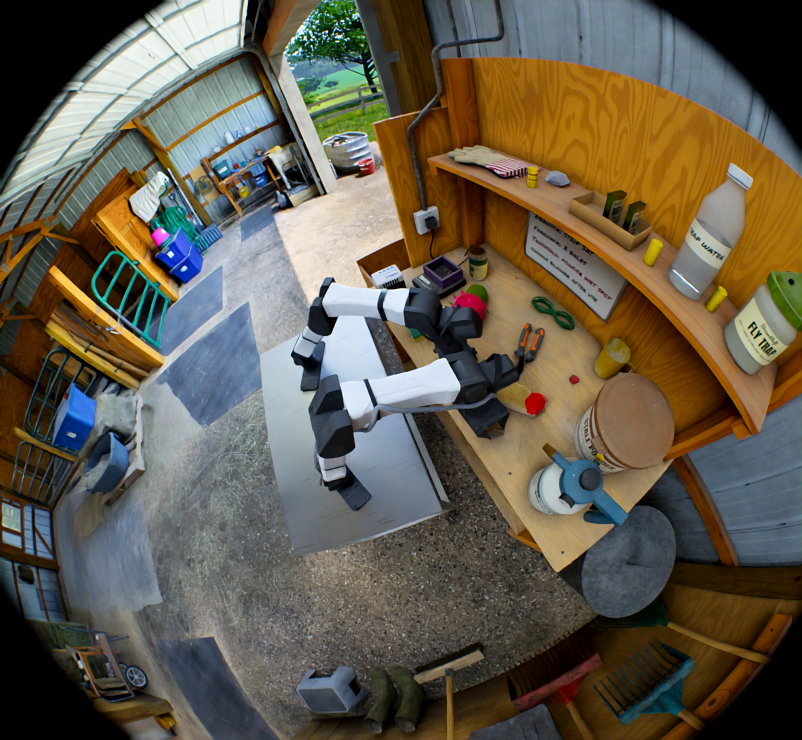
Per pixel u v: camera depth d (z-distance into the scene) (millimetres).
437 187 781
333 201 3279
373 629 1156
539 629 995
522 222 769
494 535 1308
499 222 874
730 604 268
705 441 392
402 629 1138
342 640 1136
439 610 1166
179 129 2187
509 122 499
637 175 325
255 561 1430
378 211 2868
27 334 1925
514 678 795
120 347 2079
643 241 364
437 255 1039
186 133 2325
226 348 2338
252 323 2401
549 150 476
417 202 801
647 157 273
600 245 375
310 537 712
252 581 1364
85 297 1378
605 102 250
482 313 807
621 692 299
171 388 2314
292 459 833
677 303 299
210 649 1084
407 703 742
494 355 508
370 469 777
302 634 1169
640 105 194
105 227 1631
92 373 3233
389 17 353
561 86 293
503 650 977
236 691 890
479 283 948
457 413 757
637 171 318
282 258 2819
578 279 695
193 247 3202
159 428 2114
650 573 575
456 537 1343
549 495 475
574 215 418
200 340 2520
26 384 2253
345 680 916
